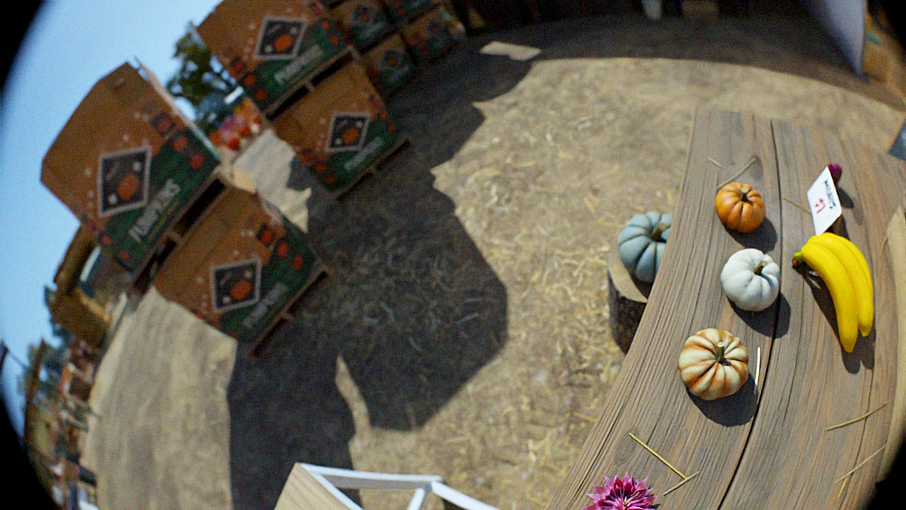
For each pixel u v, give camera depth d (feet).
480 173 7.690
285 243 6.879
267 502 4.225
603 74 8.459
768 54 5.941
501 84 10.715
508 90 10.145
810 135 1.341
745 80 5.763
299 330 6.924
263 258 6.213
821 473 0.480
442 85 13.236
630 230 2.740
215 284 5.633
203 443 5.825
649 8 9.664
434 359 5.023
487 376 4.471
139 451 6.796
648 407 1.094
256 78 6.613
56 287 16.927
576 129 7.241
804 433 0.644
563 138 7.222
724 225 1.393
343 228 8.886
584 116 7.451
